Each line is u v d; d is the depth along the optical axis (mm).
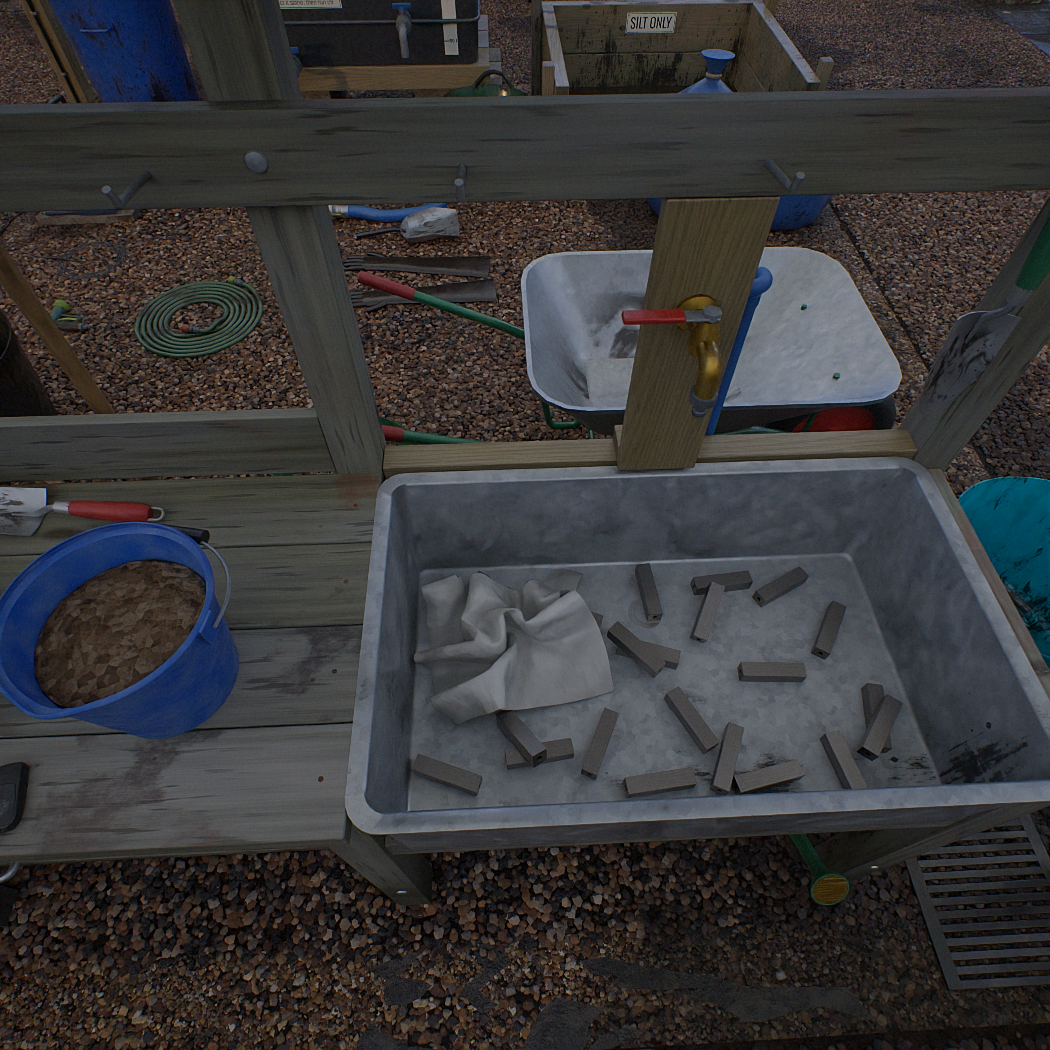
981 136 649
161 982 1367
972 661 927
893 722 997
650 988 1364
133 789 765
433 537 1135
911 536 1055
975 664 921
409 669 1058
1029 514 1645
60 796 760
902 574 1078
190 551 749
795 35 4347
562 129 625
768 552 1216
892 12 4601
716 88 2625
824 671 1096
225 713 817
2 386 1966
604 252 1845
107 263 2839
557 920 1434
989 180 685
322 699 828
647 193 679
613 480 1044
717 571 1208
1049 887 1468
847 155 657
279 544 965
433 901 1451
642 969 1383
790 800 760
